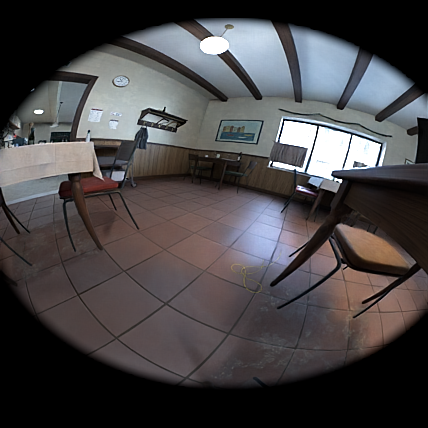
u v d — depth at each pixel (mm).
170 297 409
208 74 1307
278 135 2467
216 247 857
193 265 653
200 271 615
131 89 1054
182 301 402
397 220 93
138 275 482
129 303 307
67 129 2687
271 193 2905
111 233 727
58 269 270
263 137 2535
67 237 506
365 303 305
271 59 679
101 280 362
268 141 2526
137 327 203
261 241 1011
